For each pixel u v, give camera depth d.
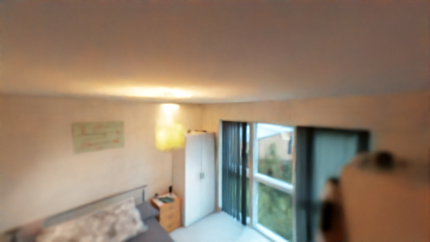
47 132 2.395
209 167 3.627
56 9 0.285
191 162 3.300
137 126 3.109
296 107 2.466
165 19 0.291
